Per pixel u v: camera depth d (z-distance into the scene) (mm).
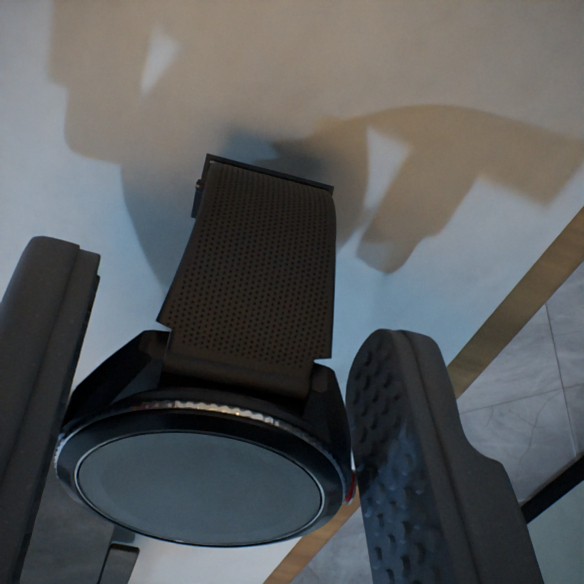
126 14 100
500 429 1596
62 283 83
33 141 114
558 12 99
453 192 120
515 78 105
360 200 121
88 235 127
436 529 80
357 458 104
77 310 82
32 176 119
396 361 101
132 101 109
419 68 105
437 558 78
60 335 77
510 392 1505
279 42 102
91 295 86
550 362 1438
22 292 80
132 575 220
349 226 125
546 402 1527
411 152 114
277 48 103
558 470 1705
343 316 141
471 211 122
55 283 83
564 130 111
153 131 113
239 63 105
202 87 107
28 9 100
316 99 108
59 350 76
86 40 103
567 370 1454
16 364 71
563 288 1297
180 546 207
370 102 109
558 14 99
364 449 104
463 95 107
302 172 117
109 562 184
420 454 88
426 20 100
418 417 92
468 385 157
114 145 115
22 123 112
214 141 114
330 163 116
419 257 130
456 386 157
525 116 110
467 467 87
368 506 97
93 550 179
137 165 117
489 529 80
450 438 90
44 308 79
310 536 204
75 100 109
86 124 112
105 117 111
